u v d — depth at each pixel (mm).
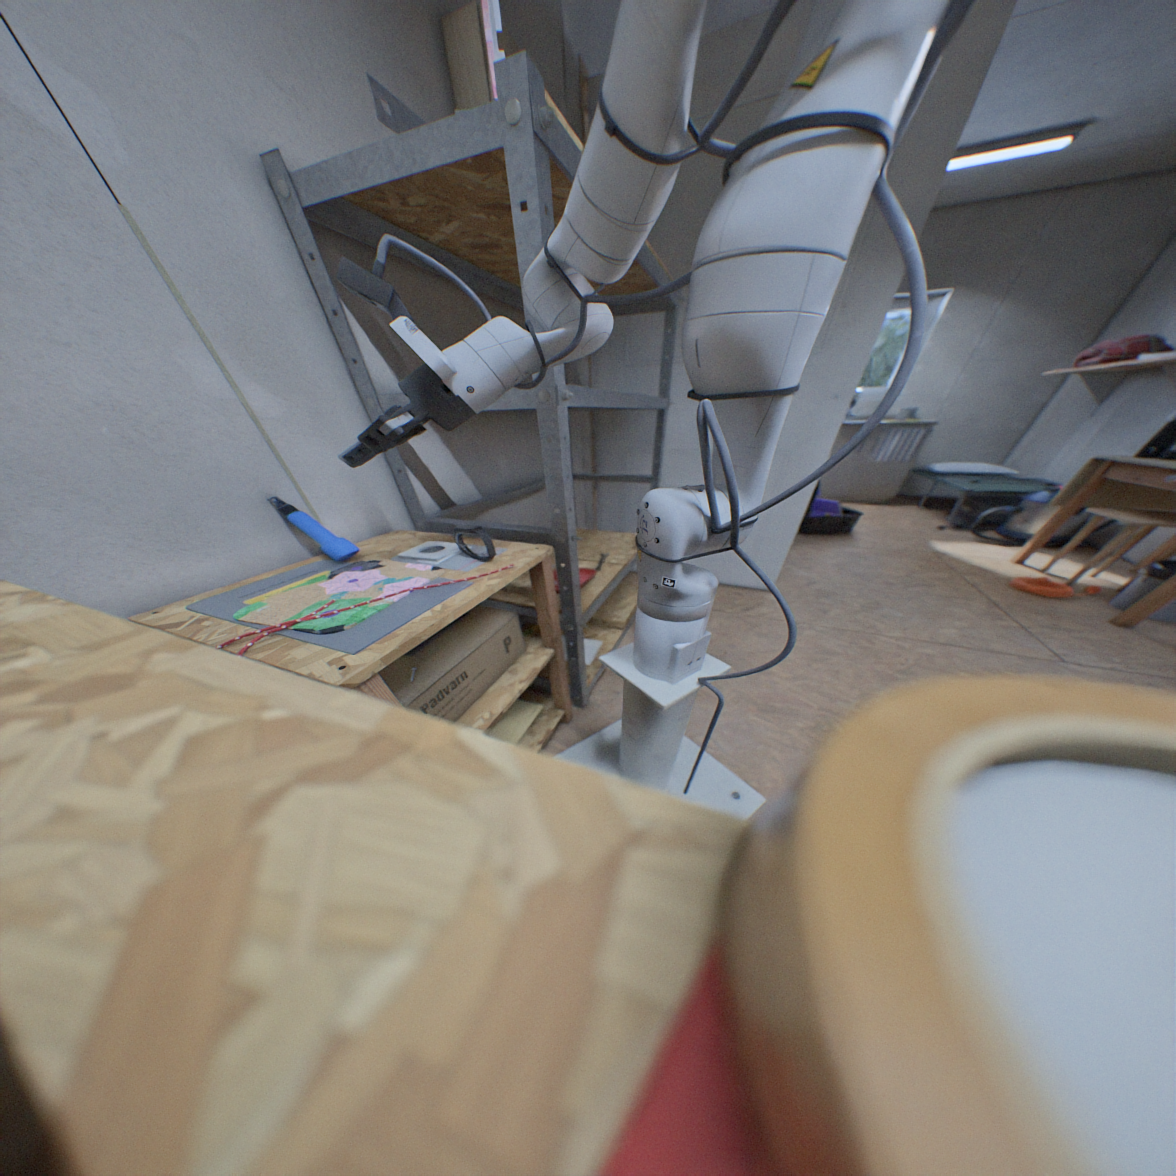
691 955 62
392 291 336
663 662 462
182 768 98
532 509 1271
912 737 51
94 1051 54
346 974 61
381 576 528
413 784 92
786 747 952
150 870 75
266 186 465
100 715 116
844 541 2427
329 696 122
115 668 138
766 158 180
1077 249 2398
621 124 221
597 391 627
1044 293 2558
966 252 2556
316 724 111
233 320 467
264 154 441
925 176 870
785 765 904
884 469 3121
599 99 221
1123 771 55
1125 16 1275
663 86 200
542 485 1261
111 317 382
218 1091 50
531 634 1295
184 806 88
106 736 108
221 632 403
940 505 3267
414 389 377
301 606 448
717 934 63
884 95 163
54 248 344
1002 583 1808
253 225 462
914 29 155
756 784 860
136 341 401
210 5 391
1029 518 2255
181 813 86
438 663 569
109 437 400
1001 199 2372
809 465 1358
